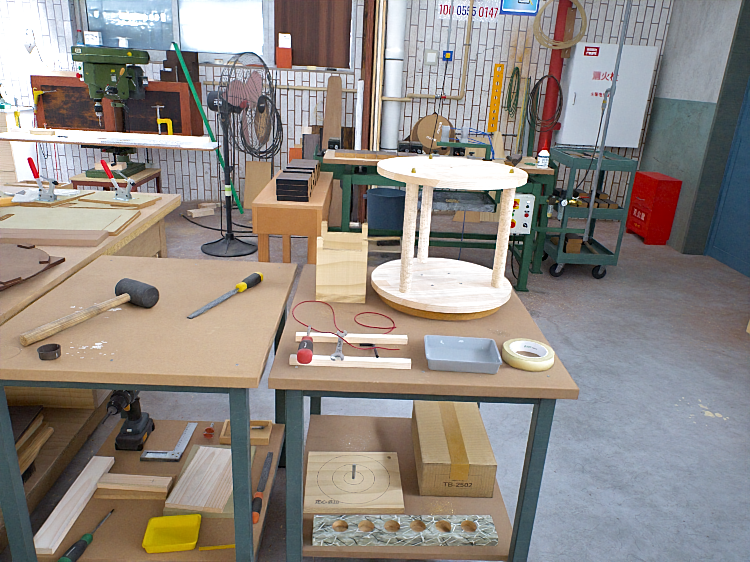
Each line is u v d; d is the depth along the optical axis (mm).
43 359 1134
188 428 1838
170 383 1118
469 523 1441
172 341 1241
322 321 1380
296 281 3659
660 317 3413
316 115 5304
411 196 1359
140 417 1761
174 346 1220
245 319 1368
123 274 1606
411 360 1217
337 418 1870
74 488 1537
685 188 4732
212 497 1511
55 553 1356
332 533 1374
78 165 5415
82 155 5384
